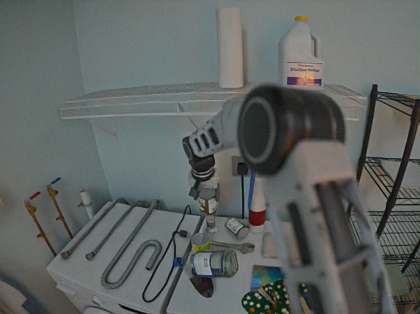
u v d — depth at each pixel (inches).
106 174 53.92
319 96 9.41
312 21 31.26
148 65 40.07
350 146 38.24
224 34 27.27
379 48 30.23
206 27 35.22
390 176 29.63
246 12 32.90
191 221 43.46
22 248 30.04
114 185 54.84
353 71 32.93
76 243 36.11
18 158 30.27
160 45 38.03
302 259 8.01
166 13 35.33
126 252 35.73
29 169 32.54
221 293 28.49
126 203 51.75
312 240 6.97
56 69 36.63
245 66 36.75
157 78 40.81
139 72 41.00
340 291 5.91
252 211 37.70
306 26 25.46
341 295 5.85
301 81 26.88
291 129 7.98
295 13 31.34
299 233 8.20
